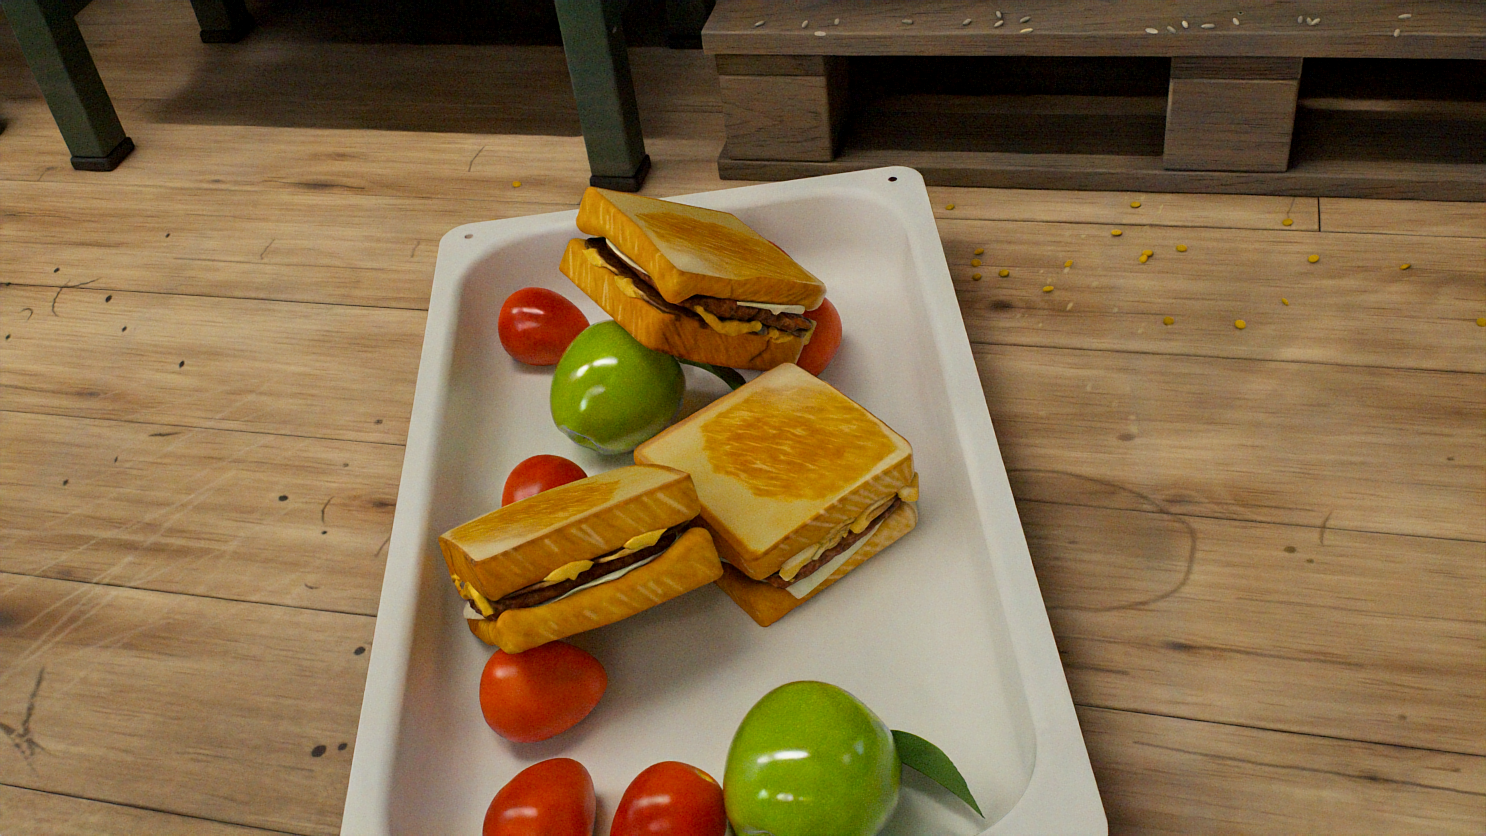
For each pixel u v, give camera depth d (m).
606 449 0.880
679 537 0.742
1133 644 0.760
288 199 1.194
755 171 1.122
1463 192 0.993
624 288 0.841
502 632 0.703
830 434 0.811
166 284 1.123
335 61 1.366
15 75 1.429
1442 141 1.021
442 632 0.788
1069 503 0.839
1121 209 1.041
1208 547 0.802
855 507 0.784
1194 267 0.983
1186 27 0.964
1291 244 0.988
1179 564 0.796
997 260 1.016
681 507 0.729
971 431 0.797
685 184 1.138
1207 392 0.892
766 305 0.851
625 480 0.766
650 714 0.759
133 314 1.100
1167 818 0.685
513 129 1.233
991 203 1.067
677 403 0.883
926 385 0.895
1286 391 0.884
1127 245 1.010
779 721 0.652
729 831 0.703
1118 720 0.727
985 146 1.090
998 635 0.724
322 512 0.912
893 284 0.986
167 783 0.772
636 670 0.782
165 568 0.893
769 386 0.854
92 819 0.761
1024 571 0.719
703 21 1.277
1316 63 1.150
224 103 1.331
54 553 0.915
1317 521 0.806
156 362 1.051
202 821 0.752
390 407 0.981
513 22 1.380
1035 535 0.824
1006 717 0.711
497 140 1.223
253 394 1.010
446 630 0.794
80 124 1.237
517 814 0.669
